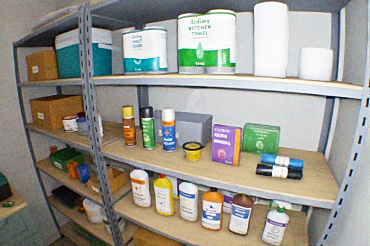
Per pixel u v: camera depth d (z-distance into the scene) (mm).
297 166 661
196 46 667
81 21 736
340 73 695
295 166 665
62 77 1041
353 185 481
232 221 805
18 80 1244
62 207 1447
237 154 711
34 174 1446
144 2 673
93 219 1304
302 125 826
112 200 1006
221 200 788
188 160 783
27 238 1016
